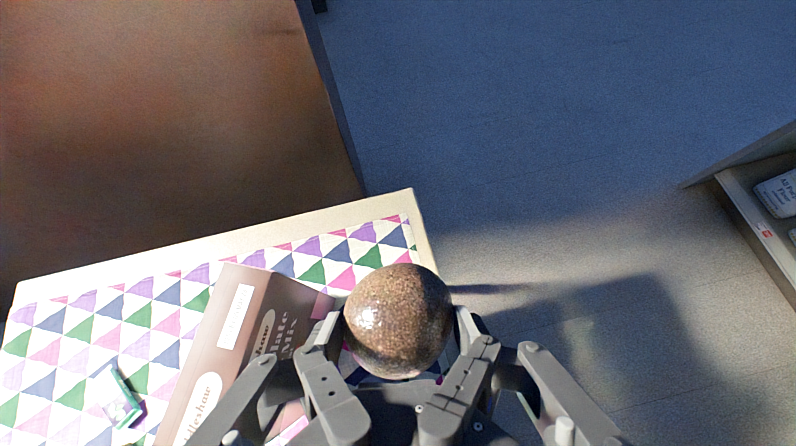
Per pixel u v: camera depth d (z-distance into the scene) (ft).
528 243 3.852
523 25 5.176
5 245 2.322
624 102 4.511
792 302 3.397
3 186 1.767
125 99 1.443
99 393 1.168
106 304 1.329
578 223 3.905
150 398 1.186
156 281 1.352
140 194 2.135
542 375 0.370
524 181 4.156
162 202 2.286
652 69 4.694
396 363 0.507
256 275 0.689
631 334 3.419
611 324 3.467
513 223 3.956
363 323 0.519
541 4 5.327
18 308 1.328
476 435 0.297
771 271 3.518
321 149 2.147
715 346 3.330
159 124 1.622
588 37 4.997
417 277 0.572
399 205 1.417
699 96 4.472
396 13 5.460
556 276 3.689
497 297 3.644
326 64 2.254
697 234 3.768
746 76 4.547
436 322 0.524
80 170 1.793
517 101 4.630
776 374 3.206
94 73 1.298
